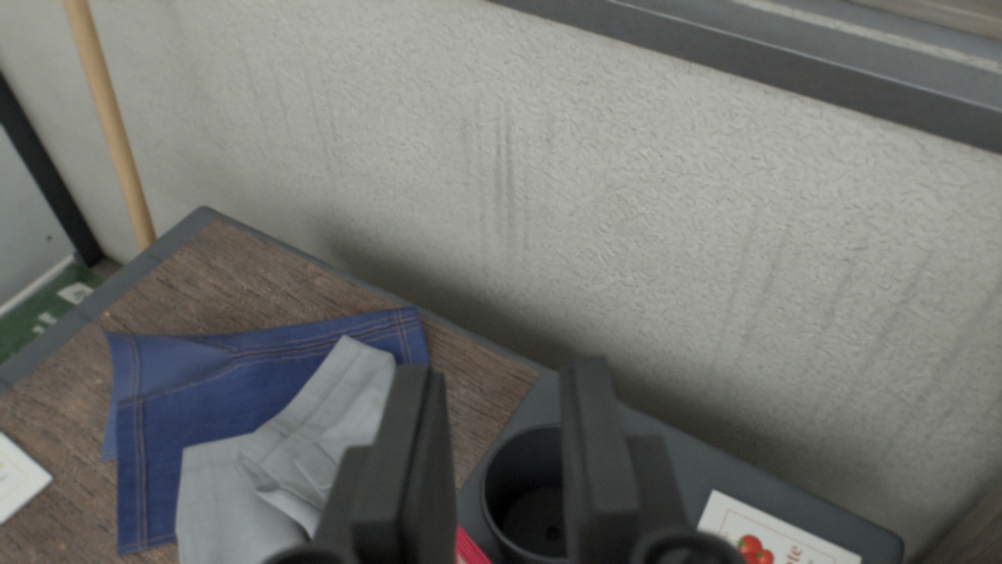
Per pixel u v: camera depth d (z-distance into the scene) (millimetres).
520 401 687
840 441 782
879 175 570
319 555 86
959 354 637
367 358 709
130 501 626
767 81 521
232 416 674
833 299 668
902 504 795
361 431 656
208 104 989
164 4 898
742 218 662
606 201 733
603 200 735
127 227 1406
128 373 703
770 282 693
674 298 772
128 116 1124
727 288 725
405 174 869
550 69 665
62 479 643
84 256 1520
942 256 587
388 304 762
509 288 908
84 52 828
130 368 705
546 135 718
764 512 617
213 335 706
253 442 641
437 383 117
